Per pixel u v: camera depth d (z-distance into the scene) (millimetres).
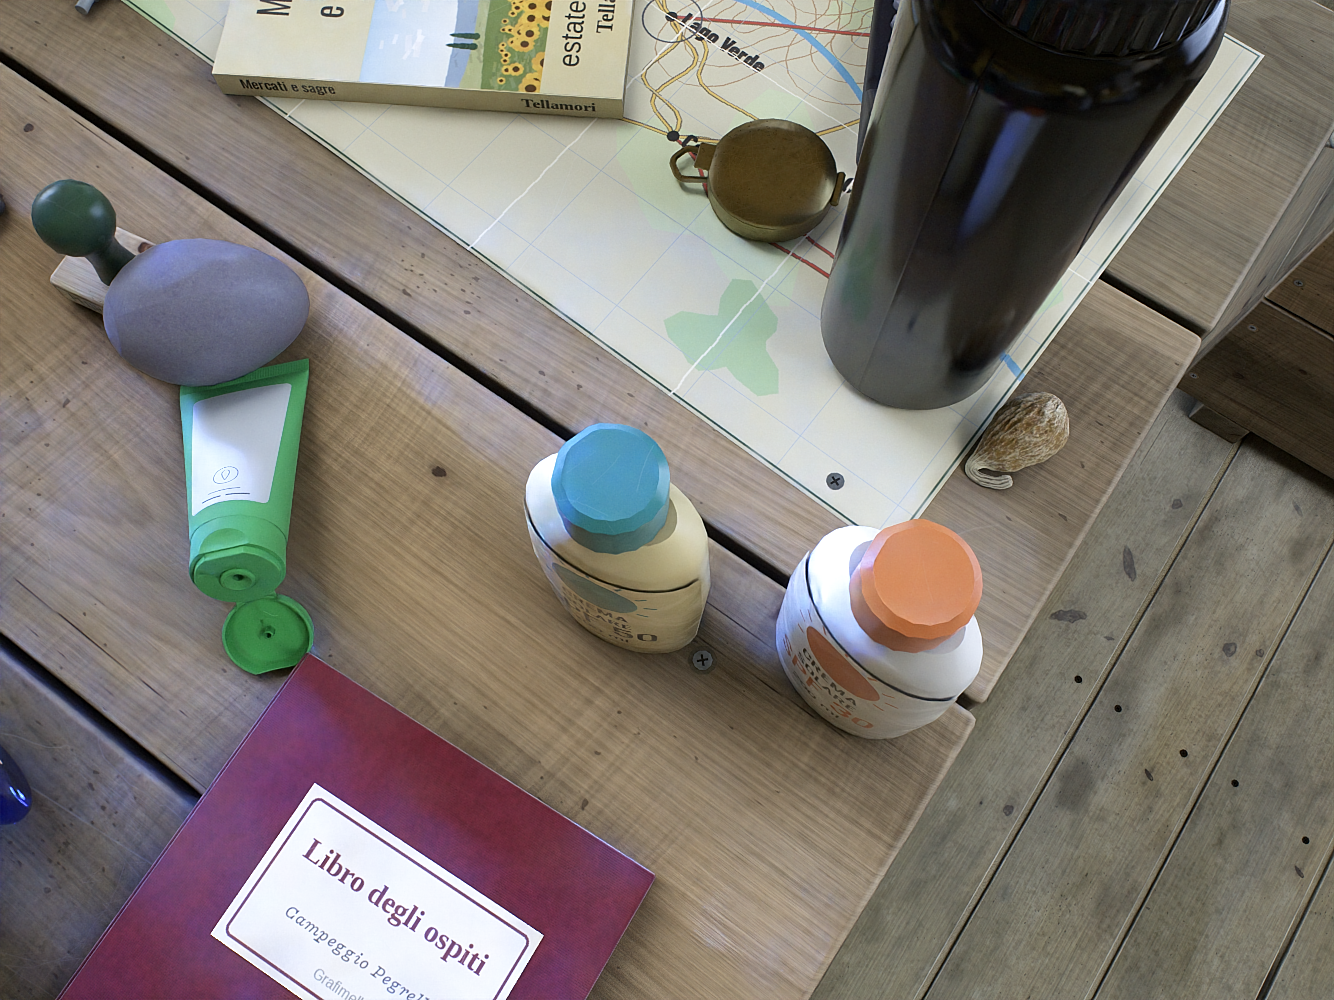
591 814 418
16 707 430
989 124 294
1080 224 338
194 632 440
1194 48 278
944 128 307
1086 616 1221
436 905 391
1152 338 485
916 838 1143
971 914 1121
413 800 403
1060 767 1167
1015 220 328
